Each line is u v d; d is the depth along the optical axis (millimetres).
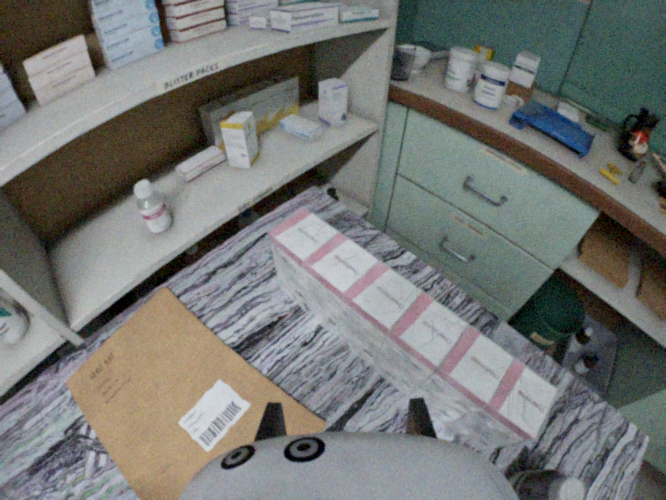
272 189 656
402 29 1073
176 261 894
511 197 744
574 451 271
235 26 550
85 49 356
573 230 652
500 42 925
